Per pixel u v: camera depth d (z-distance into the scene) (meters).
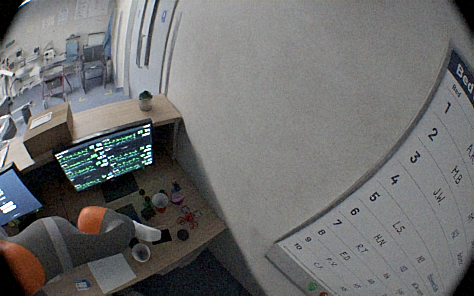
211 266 1.172
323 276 0.415
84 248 0.192
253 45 0.395
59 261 0.109
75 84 2.177
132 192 0.730
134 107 0.713
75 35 1.881
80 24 1.852
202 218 0.791
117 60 2.067
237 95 0.494
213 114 0.606
